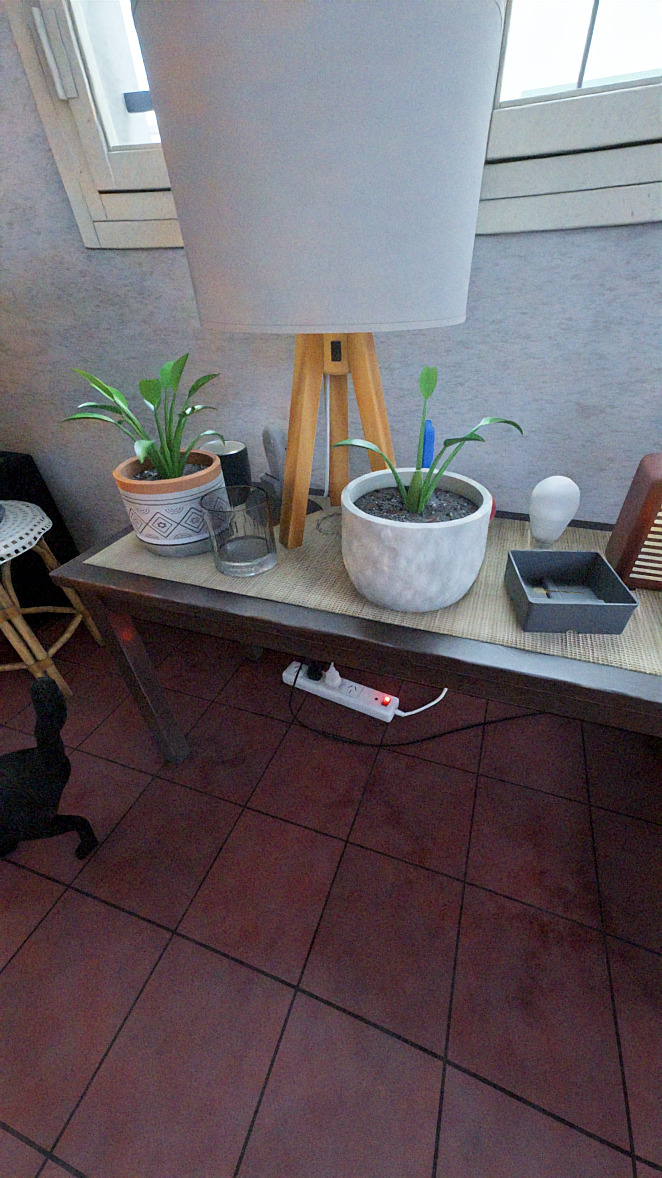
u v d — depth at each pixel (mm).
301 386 518
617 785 821
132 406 951
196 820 781
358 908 667
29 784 601
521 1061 542
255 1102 520
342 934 641
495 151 543
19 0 616
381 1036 558
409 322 401
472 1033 560
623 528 517
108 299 828
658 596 518
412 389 748
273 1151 494
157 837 758
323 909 666
